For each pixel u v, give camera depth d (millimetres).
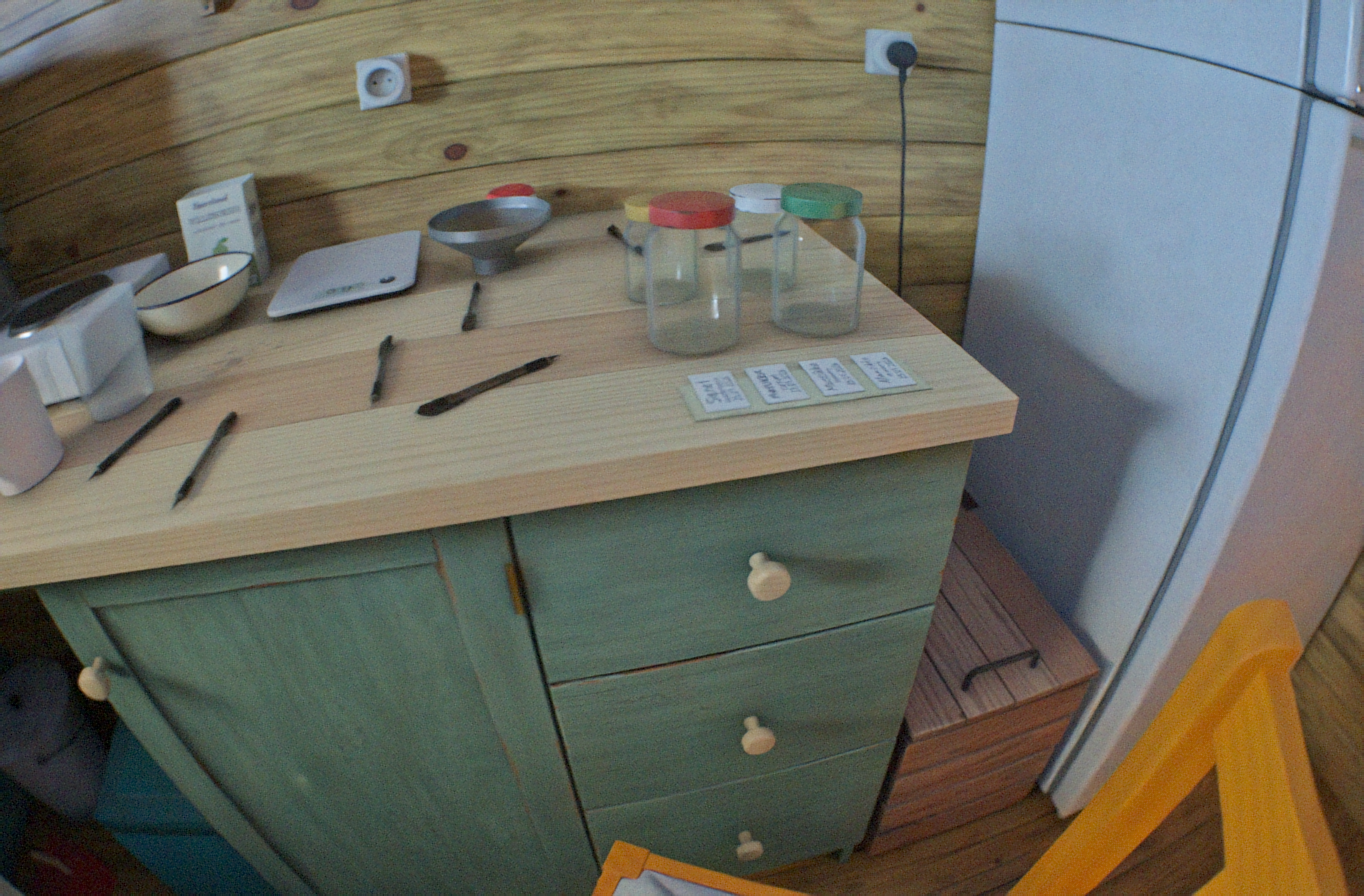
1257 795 271
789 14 902
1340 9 405
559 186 964
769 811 880
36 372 549
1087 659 939
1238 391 686
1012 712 916
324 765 647
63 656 1115
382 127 848
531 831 790
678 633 649
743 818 874
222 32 700
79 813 974
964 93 1023
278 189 845
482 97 867
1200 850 1014
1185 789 378
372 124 842
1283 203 566
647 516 569
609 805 788
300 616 542
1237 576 796
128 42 649
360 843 738
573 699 664
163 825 753
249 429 530
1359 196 504
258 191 837
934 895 1035
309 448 505
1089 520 987
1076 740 1050
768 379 574
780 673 719
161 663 528
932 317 1237
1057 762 1100
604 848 838
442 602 572
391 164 879
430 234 747
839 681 754
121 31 636
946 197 1118
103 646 493
